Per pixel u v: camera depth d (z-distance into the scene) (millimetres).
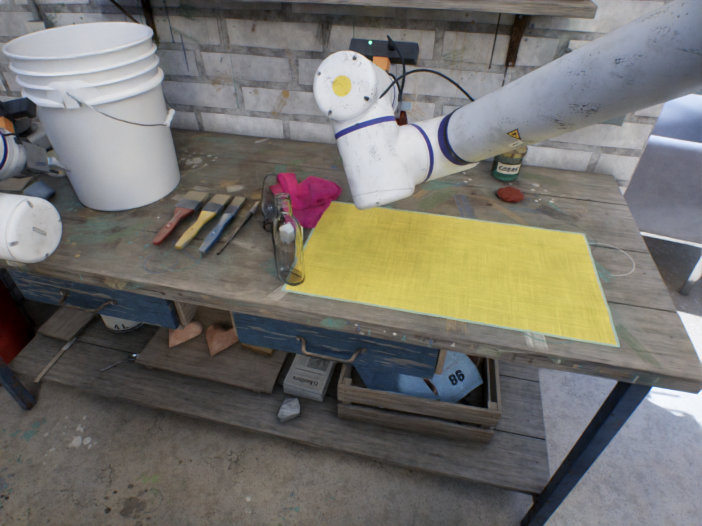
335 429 1339
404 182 674
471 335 770
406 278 878
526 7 862
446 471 1239
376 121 652
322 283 871
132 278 884
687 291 2056
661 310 819
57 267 915
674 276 2173
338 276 886
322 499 1369
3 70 1473
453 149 664
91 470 1433
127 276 888
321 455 1479
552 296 841
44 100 885
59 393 1658
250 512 1338
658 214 1885
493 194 1132
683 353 736
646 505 1346
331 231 1004
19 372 1498
